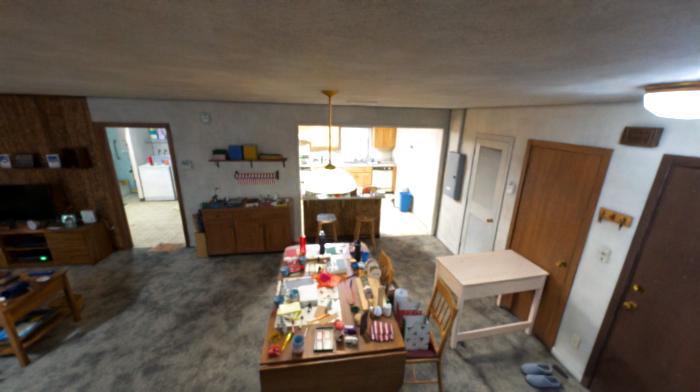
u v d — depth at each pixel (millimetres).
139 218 5583
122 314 2964
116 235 4233
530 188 2854
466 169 4064
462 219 4177
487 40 527
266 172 4317
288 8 394
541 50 591
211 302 3189
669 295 1738
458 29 466
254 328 2822
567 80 1018
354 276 2526
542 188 2702
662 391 1782
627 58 643
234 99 3363
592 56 633
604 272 2131
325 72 987
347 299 2206
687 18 390
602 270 2145
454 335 2592
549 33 474
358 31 493
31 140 3685
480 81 1112
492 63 744
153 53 737
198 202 4288
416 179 6105
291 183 4433
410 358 2023
